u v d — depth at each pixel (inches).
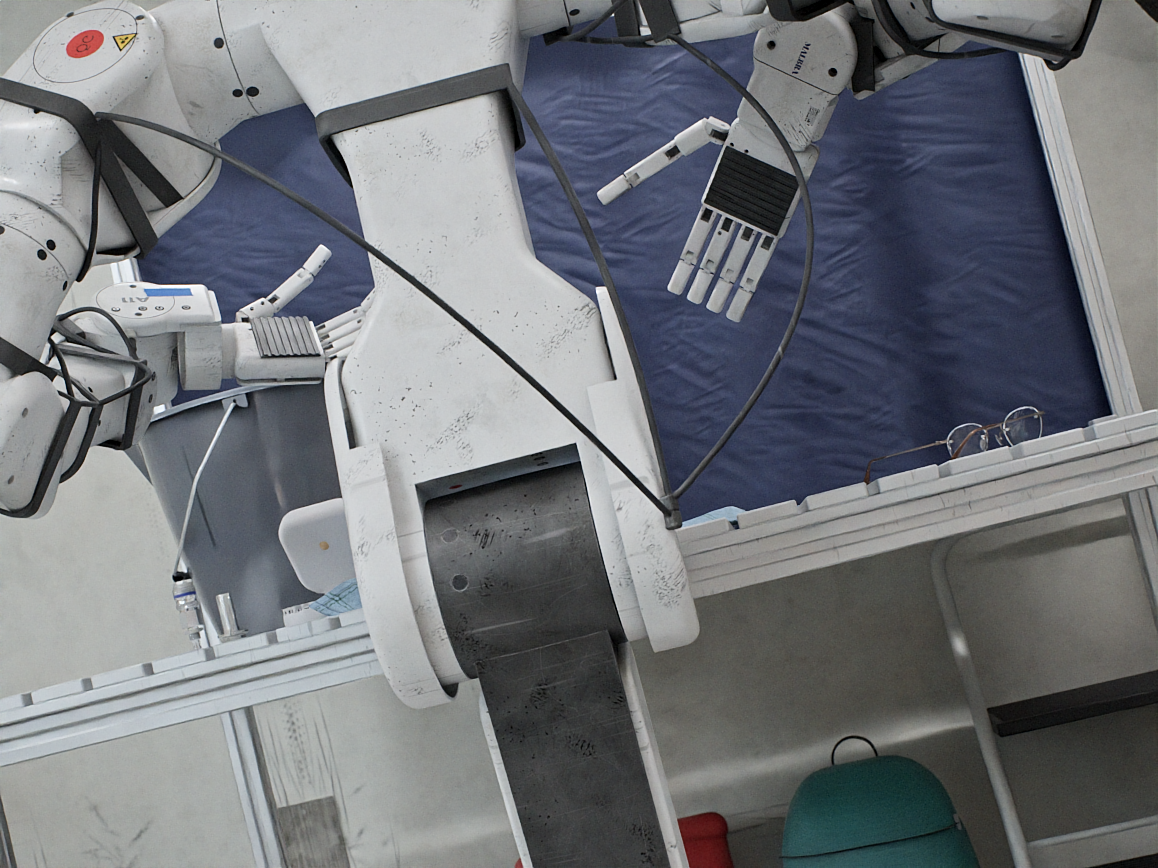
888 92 78.71
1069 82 91.42
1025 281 76.91
